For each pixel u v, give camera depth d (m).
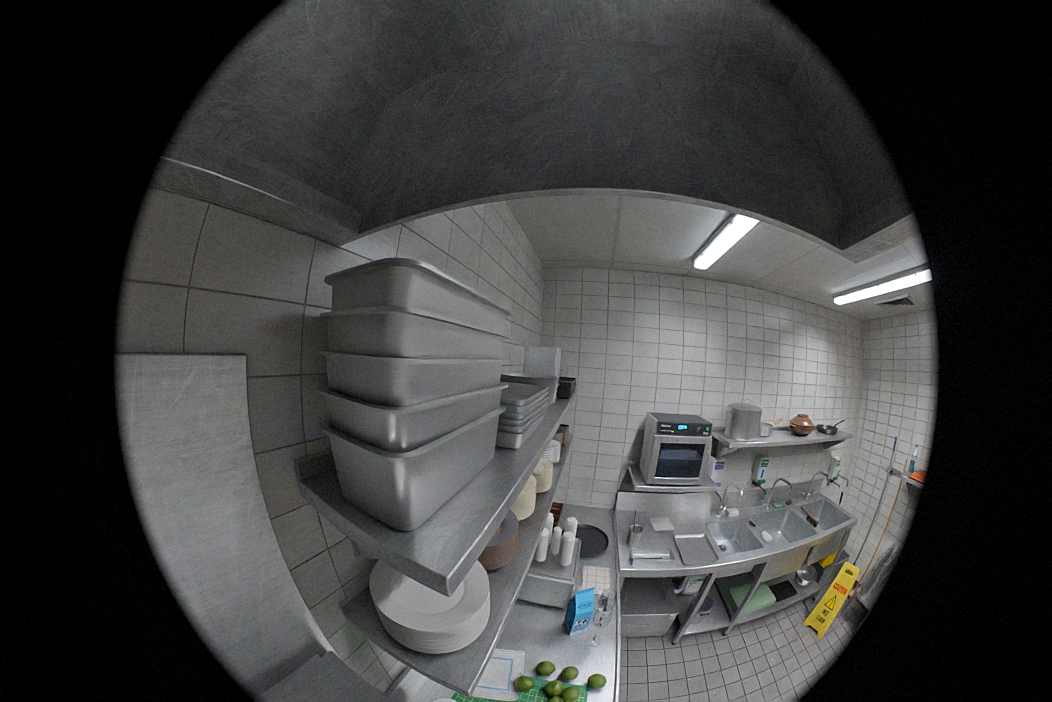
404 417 0.226
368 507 0.238
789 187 0.136
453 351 0.311
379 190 0.284
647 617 1.108
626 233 1.197
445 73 0.262
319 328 0.311
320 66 0.129
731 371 1.511
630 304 1.733
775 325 1.372
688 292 1.605
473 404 0.372
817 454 1.169
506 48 0.224
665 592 1.244
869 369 0.812
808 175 0.119
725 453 1.393
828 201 0.111
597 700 0.364
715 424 1.548
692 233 1.021
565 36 0.193
